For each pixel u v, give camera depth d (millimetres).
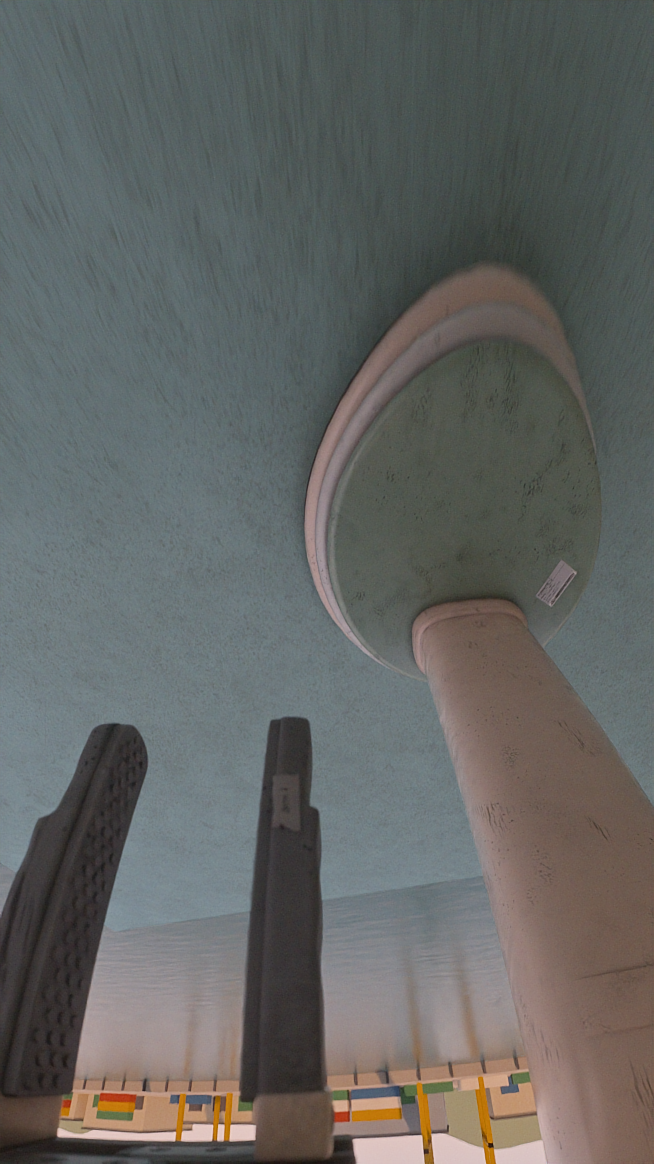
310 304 313
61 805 81
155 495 420
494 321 264
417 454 307
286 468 413
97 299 312
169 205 289
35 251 303
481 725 313
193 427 369
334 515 355
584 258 311
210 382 343
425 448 303
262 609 578
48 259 304
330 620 605
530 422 286
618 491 436
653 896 207
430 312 281
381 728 809
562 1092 176
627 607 583
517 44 270
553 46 272
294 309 315
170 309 314
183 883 1287
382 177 284
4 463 381
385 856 1230
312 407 364
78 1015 74
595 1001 184
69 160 284
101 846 86
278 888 75
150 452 383
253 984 67
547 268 311
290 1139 55
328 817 1050
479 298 278
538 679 336
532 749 284
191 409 358
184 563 501
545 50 272
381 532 370
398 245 299
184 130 276
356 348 332
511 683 336
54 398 348
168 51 267
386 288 310
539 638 484
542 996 201
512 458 309
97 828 83
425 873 1333
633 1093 158
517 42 270
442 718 380
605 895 212
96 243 298
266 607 576
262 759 859
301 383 348
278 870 77
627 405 371
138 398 349
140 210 290
